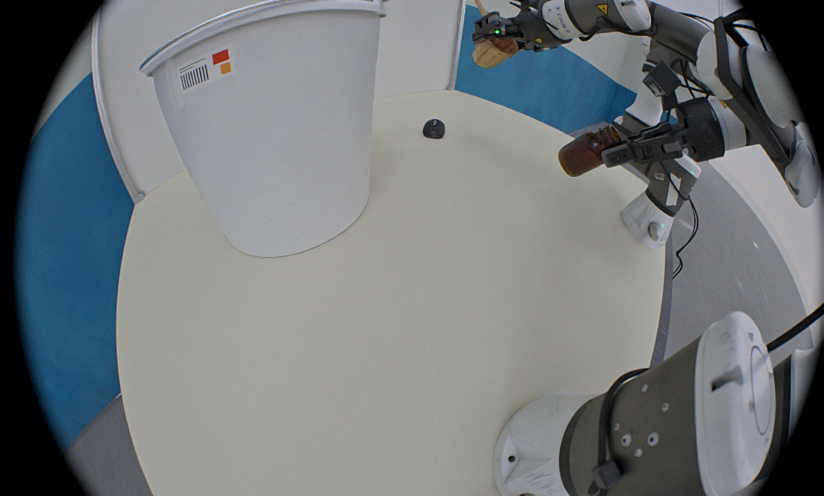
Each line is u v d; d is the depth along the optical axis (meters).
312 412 0.193
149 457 0.097
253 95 0.149
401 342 0.250
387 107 0.747
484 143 0.592
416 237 0.349
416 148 0.535
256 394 0.193
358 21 0.162
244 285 0.273
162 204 0.375
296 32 0.128
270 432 0.172
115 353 0.475
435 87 0.973
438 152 0.529
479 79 1.243
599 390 0.216
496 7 0.900
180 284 0.257
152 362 0.176
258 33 0.111
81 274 0.278
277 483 0.140
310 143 0.217
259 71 0.136
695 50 0.086
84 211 0.245
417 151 0.525
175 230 0.325
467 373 0.232
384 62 0.735
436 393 0.218
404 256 0.325
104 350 0.413
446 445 0.185
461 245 0.346
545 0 0.188
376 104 0.770
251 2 0.305
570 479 0.097
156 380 0.165
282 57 0.138
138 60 0.171
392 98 0.836
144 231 0.317
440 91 0.978
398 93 0.874
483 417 0.204
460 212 0.393
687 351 0.065
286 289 0.277
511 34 0.271
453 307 0.281
